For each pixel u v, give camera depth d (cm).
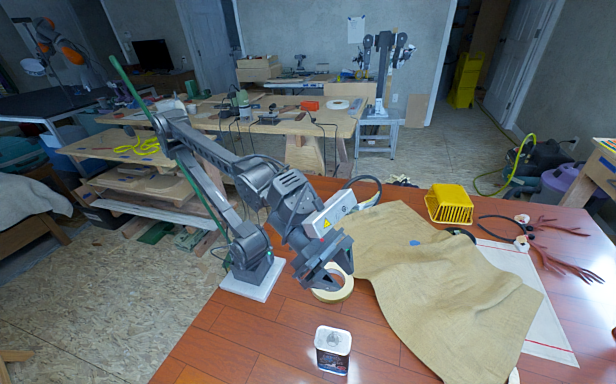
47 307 160.1
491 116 372.0
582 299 64.9
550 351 55.9
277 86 320.6
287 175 38.3
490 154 279.2
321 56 354.2
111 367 128.3
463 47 532.0
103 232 217.6
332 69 359.4
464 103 409.4
